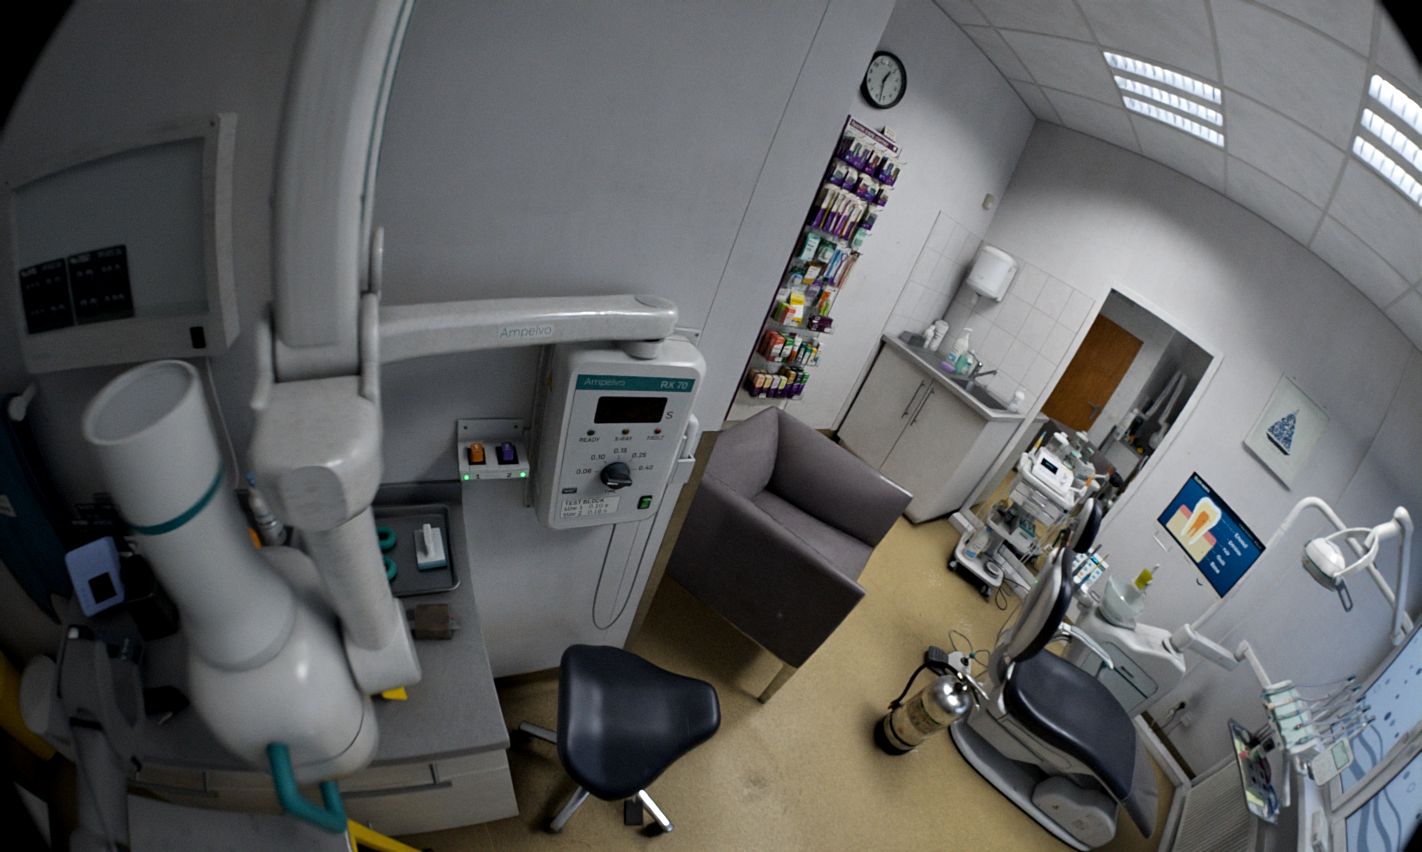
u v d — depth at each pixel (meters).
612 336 0.587
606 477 0.738
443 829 0.821
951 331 3.119
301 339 0.172
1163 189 1.684
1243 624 1.381
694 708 0.913
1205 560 1.188
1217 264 1.502
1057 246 2.370
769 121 0.584
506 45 0.369
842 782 1.339
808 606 1.261
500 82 0.397
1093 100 1.556
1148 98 1.174
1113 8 0.784
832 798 1.278
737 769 1.297
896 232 2.437
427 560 0.600
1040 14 1.128
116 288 0.197
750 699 1.543
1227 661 1.245
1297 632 1.053
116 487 0.076
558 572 1.012
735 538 1.323
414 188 0.428
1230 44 0.476
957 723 1.623
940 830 1.218
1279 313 1.213
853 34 0.526
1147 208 1.806
